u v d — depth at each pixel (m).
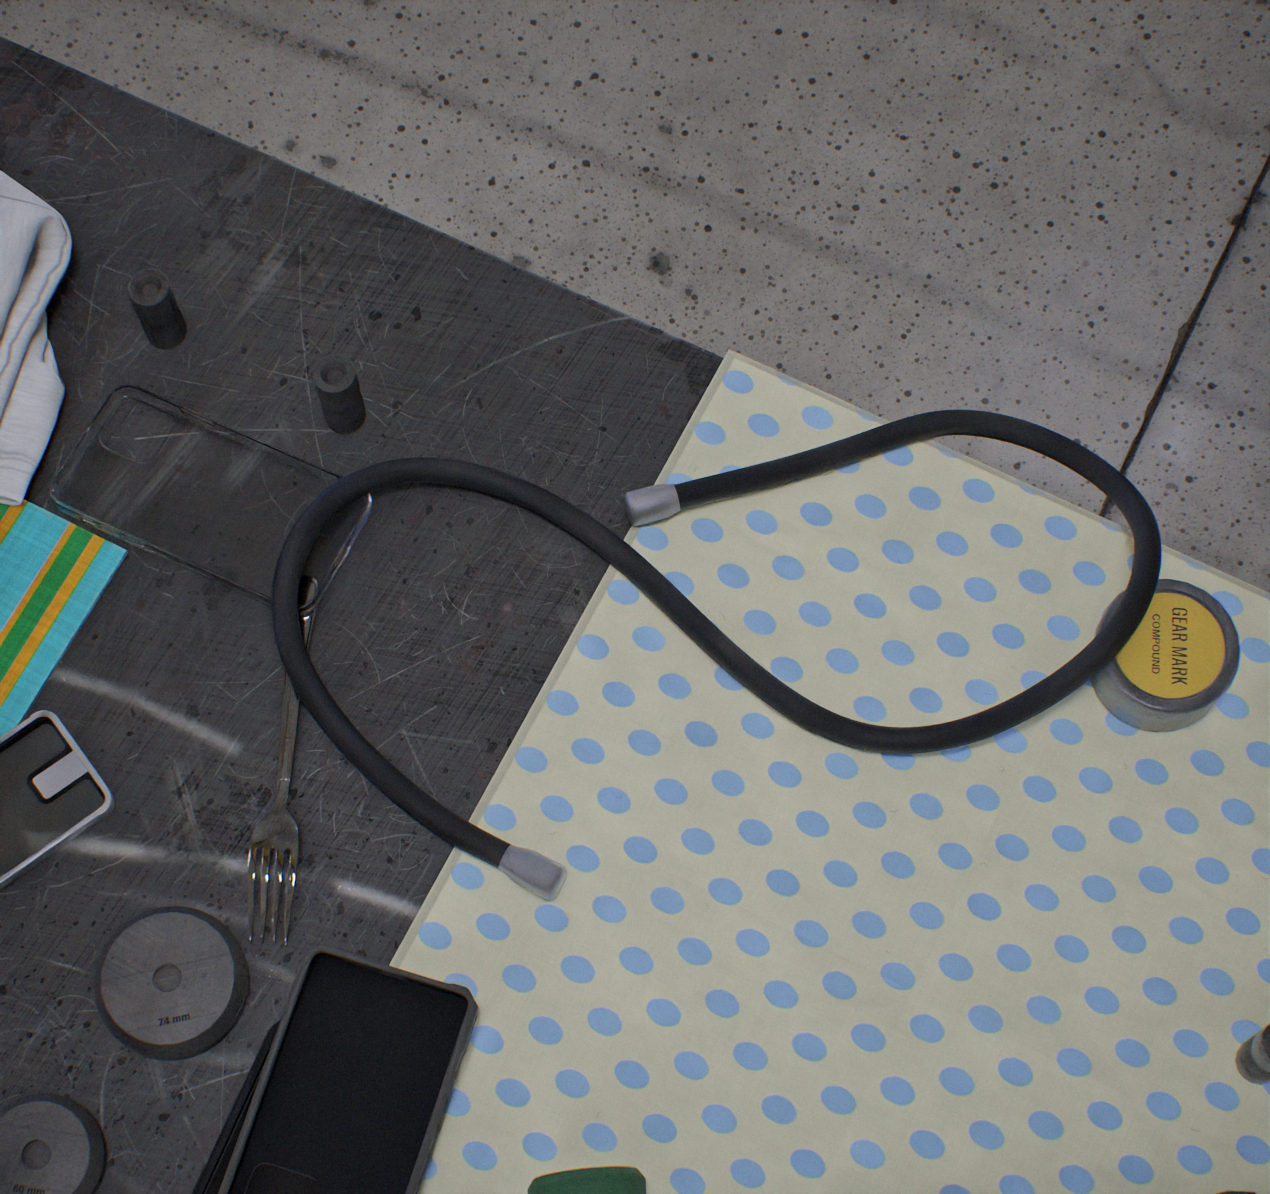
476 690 1.177
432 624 1.190
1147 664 1.138
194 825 1.154
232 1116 1.094
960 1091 1.101
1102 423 2.168
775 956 1.125
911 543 1.200
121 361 1.245
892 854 1.142
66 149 1.292
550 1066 1.108
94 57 2.327
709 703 1.171
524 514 1.210
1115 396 2.178
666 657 1.180
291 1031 1.103
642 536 1.203
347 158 2.280
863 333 2.205
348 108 2.301
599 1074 1.107
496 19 2.335
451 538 1.206
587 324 1.249
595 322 1.249
